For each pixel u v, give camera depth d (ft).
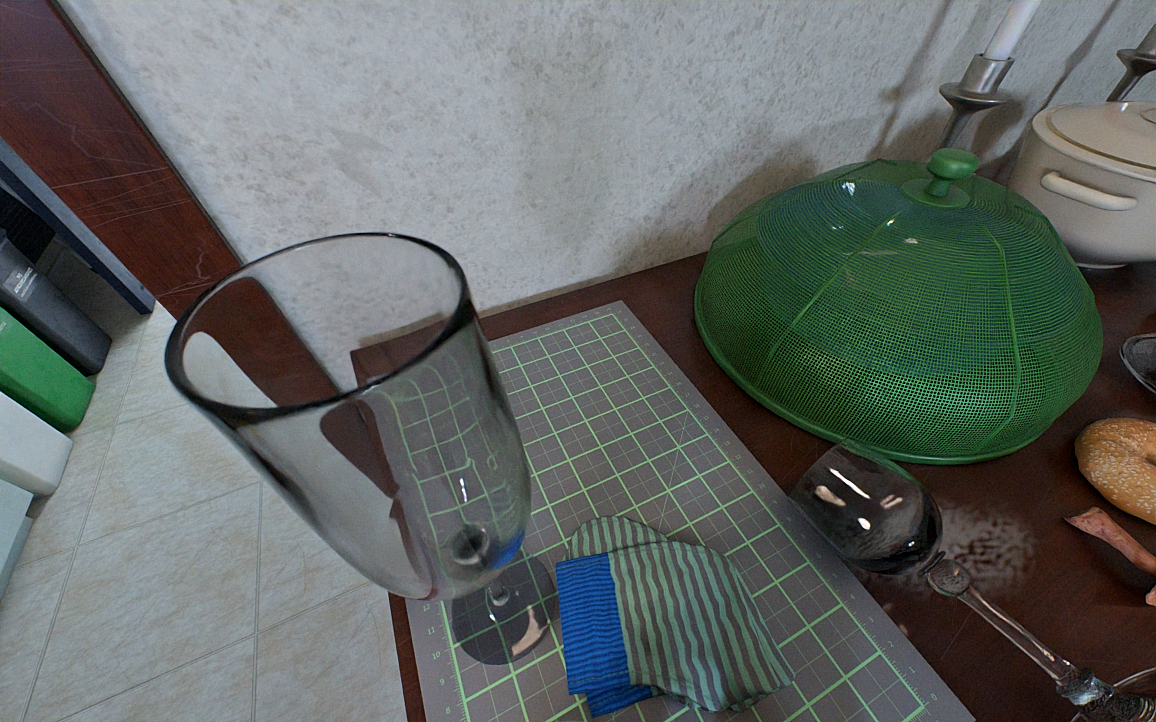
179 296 0.960
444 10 0.858
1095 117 1.385
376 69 0.872
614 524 0.880
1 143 4.317
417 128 0.973
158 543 3.654
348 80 0.865
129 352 5.185
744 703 0.674
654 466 0.984
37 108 0.693
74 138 0.732
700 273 1.506
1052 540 0.881
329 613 3.299
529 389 1.137
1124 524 0.904
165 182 0.821
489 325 1.321
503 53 0.950
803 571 0.831
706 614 0.738
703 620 0.734
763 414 1.095
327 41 0.813
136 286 5.500
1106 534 0.845
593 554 0.835
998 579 0.830
